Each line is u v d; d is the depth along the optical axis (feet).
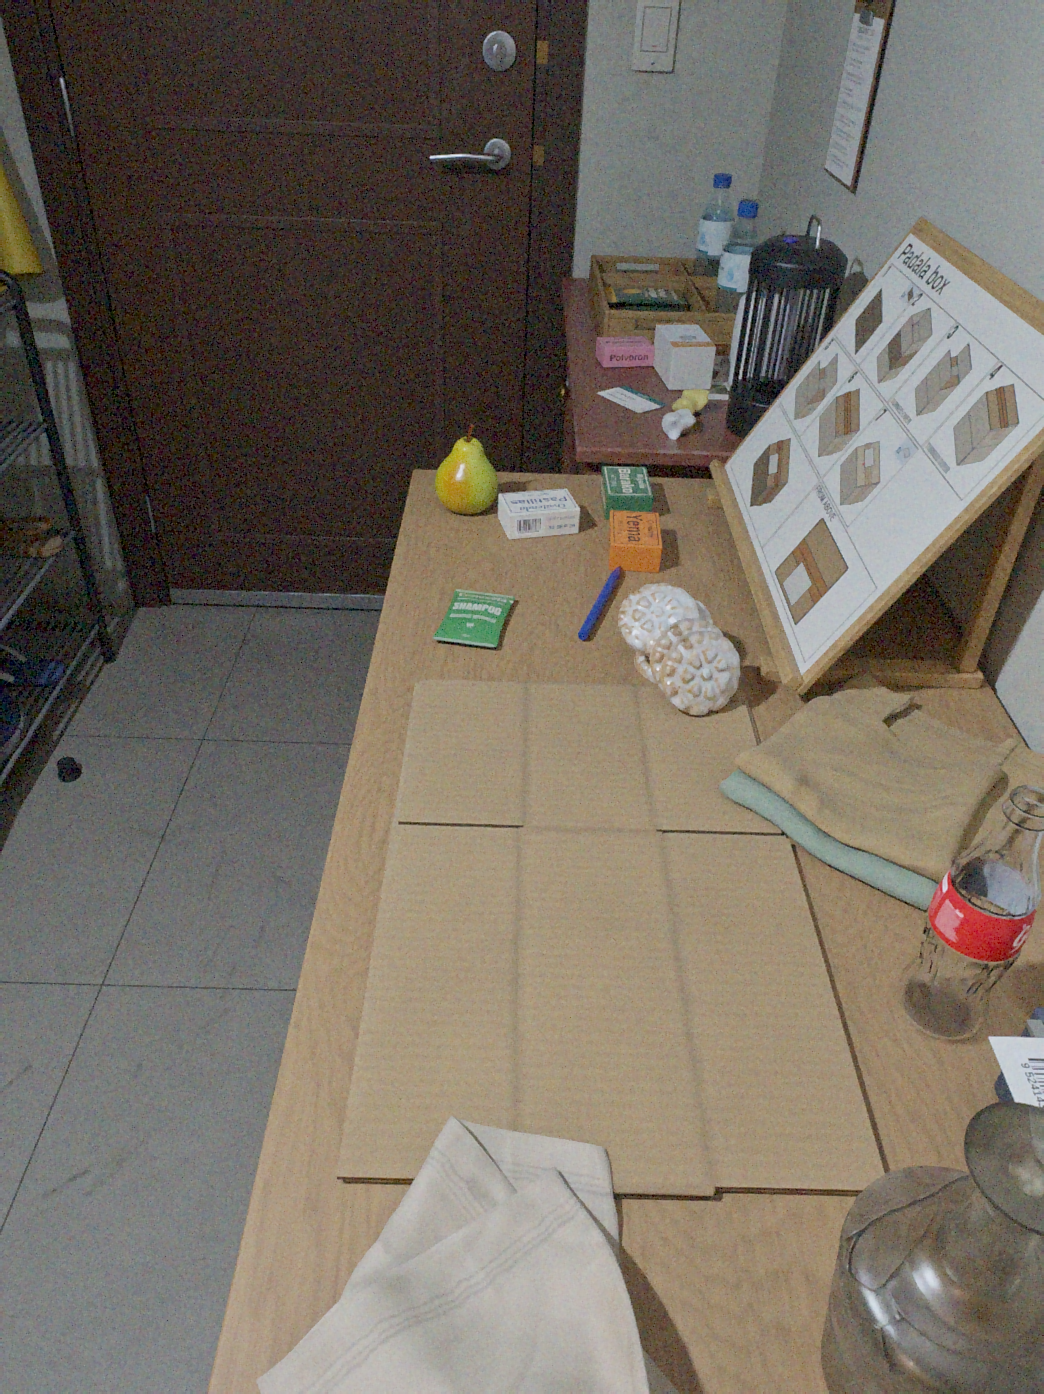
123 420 7.114
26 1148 4.445
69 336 6.775
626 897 2.212
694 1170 1.723
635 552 3.366
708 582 3.370
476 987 2.009
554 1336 1.512
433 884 2.224
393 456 7.262
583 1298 1.549
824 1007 1.998
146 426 7.145
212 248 6.437
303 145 6.085
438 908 2.170
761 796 2.412
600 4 5.654
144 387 6.978
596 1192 1.684
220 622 7.863
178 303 6.628
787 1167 1.733
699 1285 1.598
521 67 5.836
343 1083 1.859
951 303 2.963
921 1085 1.894
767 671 2.896
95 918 5.485
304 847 5.960
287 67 5.847
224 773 6.460
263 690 7.178
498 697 2.781
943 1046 1.963
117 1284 4.013
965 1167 1.768
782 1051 1.915
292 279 6.545
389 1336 1.460
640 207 6.271
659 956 2.086
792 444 3.469
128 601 8.009
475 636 3.014
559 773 2.535
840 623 2.735
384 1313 1.486
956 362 2.802
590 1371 1.478
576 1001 1.991
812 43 5.121
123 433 7.139
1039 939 2.186
